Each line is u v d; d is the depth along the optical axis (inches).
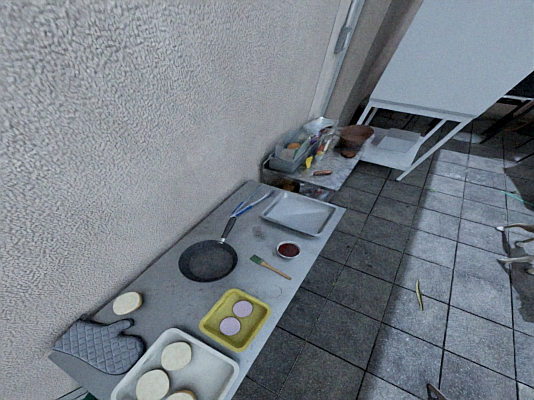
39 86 10.10
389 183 85.02
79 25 10.01
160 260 27.42
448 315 52.72
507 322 51.55
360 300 55.03
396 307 53.92
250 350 20.92
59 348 20.24
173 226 27.46
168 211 24.62
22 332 17.62
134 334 21.87
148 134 16.49
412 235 68.41
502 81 47.05
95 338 20.76
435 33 45.16
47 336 20.29
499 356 47.07
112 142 14.54
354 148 44.33
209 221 31.64
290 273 26.19
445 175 88.12
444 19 42.93
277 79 27.40
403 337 49.48
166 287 25.09
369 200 78.79
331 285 57.65
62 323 20.95
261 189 36.19
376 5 48.95
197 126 20.40
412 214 74.28
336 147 44.60
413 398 42.46
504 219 72.64
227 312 23.14
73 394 31.58
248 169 36.84
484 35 42.46
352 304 54.38
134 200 19.30
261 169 42.28
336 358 46.87
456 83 50.80
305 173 38.97
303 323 51.52
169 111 16.84
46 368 23.01
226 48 17.83
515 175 88.01
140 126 15.55
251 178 40.61
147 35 12.54
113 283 24.00
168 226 26.49
